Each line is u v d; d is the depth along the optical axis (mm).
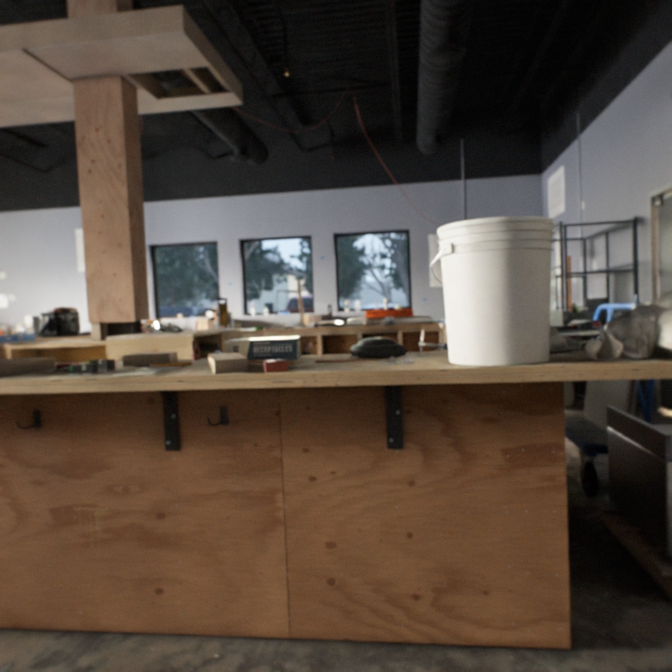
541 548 1696
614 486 2538
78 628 1914
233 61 7354
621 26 5780
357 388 1747
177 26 3112
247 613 1831
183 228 10240
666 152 4876
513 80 8354
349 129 9756
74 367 1544
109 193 3665
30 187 10596
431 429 1723
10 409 1907
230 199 10097
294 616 1810
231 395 1802
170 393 1822
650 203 5205
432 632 1753
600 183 6562
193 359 1928
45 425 1893
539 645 1711
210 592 1844
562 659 1670
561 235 5506
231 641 1830
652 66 5093
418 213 9671
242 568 1826
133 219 3718
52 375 1592
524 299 1343
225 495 1821
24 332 10331
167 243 10354
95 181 3674
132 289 3677
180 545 1850
